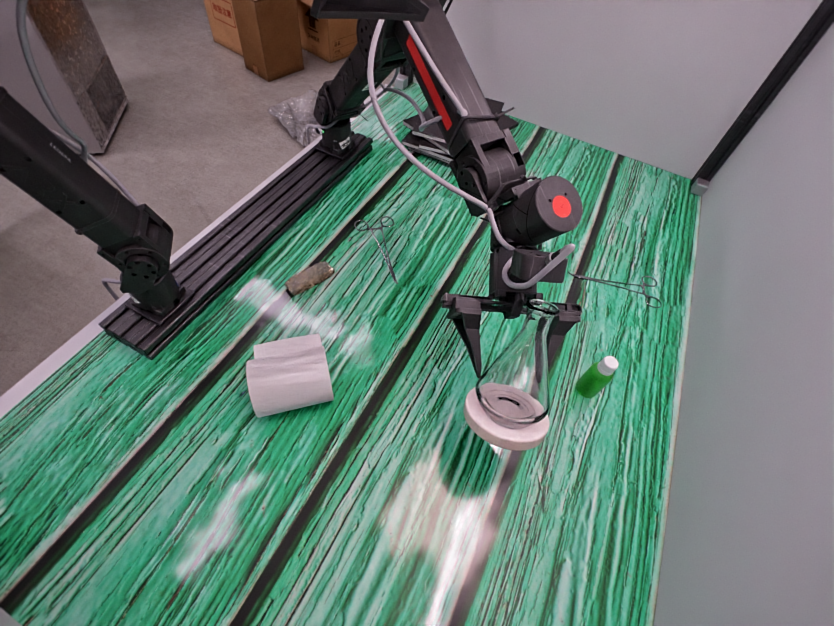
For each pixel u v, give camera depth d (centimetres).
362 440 56.7
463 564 49.1
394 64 60.6
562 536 51.9
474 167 49.2
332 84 73.8
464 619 46.0
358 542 49.4
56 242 161.9
